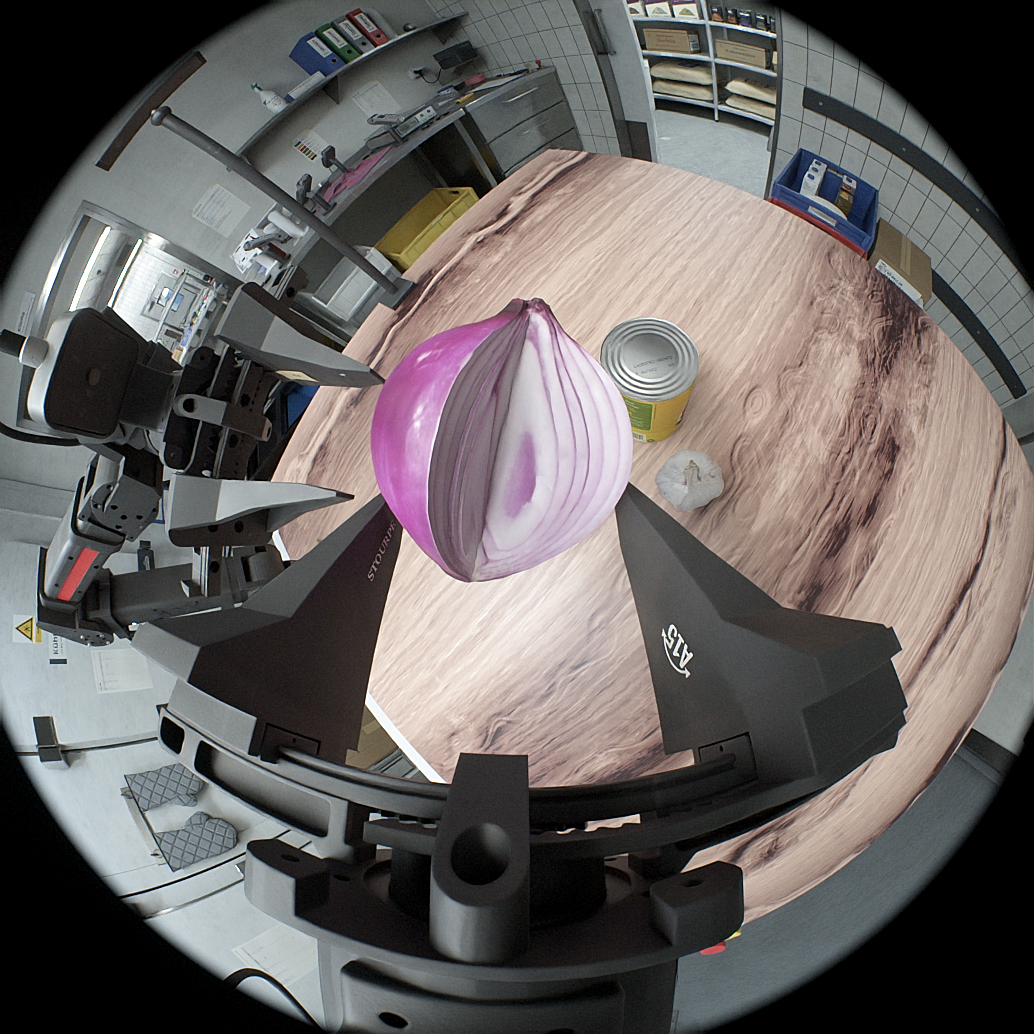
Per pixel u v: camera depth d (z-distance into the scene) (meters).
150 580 0.197
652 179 0.319
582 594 0.304
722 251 0.277
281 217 0.738
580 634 0.300
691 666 0.057
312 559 0.064
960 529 0.125
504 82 0.648
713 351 0.279
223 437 0.103
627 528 0.088
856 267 0.193
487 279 0.398
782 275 0.245
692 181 0.294
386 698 0.378
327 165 0.828
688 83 0.789
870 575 0.190
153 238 0.449
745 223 0.263
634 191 0.329
